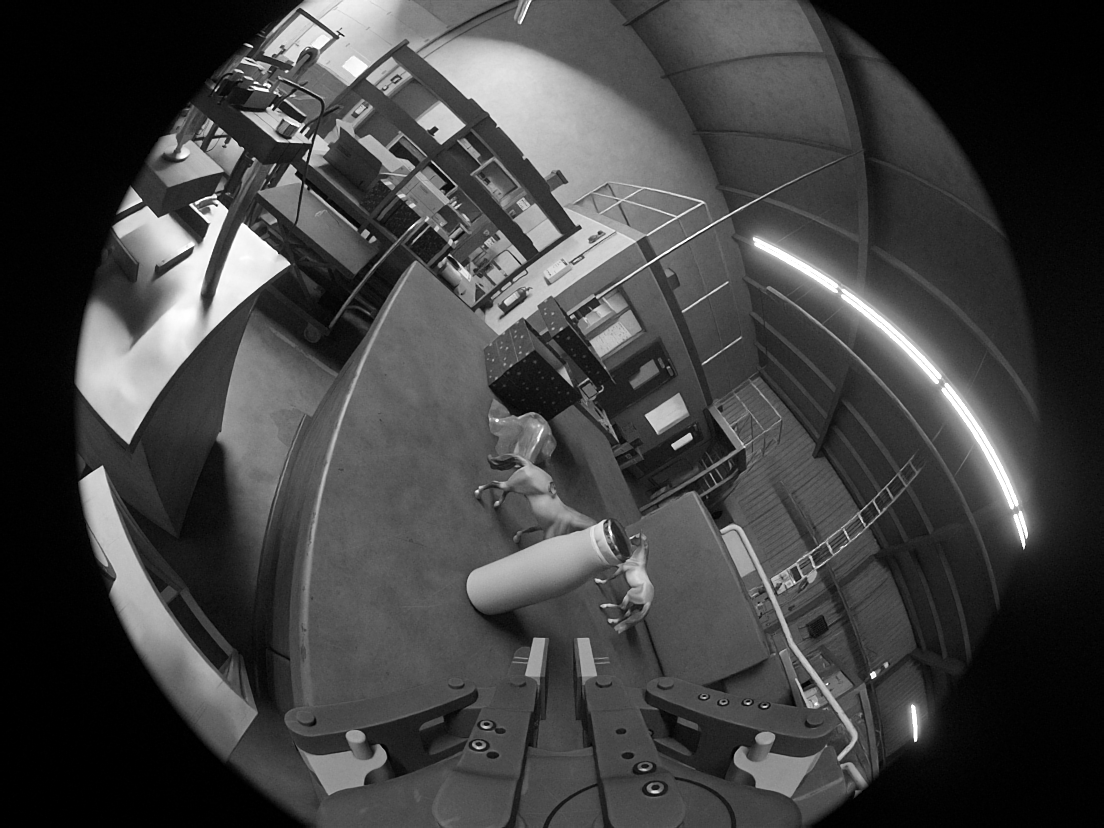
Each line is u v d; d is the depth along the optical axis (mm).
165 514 234
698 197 5897
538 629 397
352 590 215
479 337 914
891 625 3548
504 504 542
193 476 431
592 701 56
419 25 1544
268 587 526
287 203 843
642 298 3928
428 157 1261
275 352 1118
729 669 487
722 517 10309
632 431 5634
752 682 455
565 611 481
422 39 1885
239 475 709
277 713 272
